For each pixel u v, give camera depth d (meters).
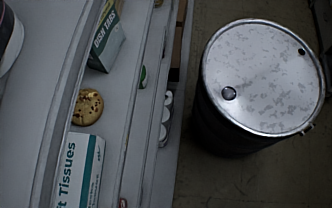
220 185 1.665
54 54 0.242
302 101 0.960
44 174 0.215
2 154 0.210
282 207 1.572
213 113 1.025
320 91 0.956
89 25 0.282
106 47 0.517
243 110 0.967
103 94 0.562
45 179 0.217
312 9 2.096
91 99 0.525
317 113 0.912
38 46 0.247
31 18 0.264
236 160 1.713
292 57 1.031
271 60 1.033
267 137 0.903
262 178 1.655
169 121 1.426
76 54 0.259
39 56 0.243
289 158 1.683
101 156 0.491
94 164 0.451
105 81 0.572
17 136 0.215
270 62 1.030
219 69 1.034
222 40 1.081
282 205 1.576
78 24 0.254
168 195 1.510
